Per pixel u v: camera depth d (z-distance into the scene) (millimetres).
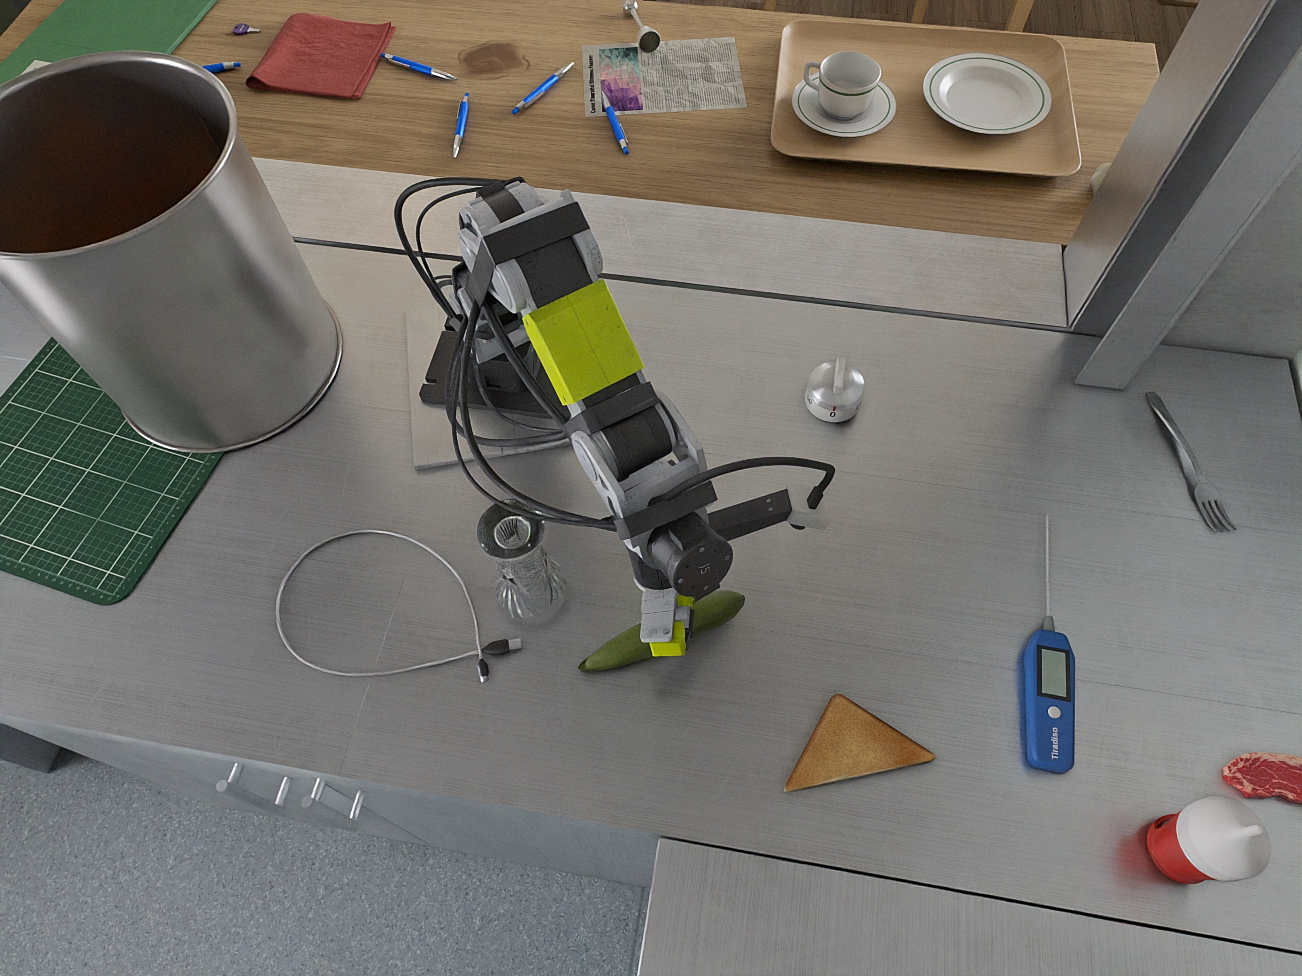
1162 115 885
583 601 907
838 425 1007
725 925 757
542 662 876
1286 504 945
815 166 1219
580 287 676
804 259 1132
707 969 741
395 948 1573
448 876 1630
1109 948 742
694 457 693
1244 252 928
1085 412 1009
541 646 884
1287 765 803
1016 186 1191
